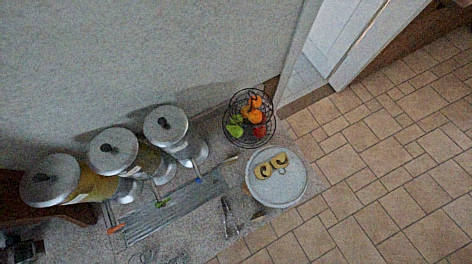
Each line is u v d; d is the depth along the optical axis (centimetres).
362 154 192.8
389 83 216.3
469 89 211.3
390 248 167.9
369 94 212.9
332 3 170.6
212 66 75.6
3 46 41.5
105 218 95.6
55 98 55.9
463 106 205.7
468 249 167.7
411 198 179.6
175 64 65.5
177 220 94.4
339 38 180.2
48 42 43.9
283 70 104.8
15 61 44.5
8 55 43.1
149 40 53.8
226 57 75.1
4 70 45.1
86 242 92.7
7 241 75.5
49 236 94.1
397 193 181.1
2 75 45.8
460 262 165.0
